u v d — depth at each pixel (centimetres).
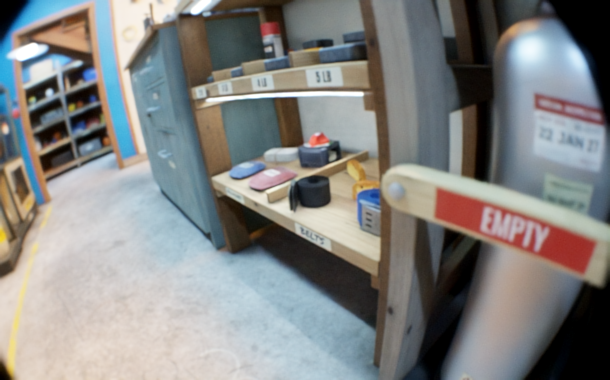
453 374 37.4
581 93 12.9
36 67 284.9
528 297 23.1
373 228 53.6
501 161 25.0
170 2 261.4
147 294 96.4
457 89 32.8
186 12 77.5
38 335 73.3
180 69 90.1
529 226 17.8
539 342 23.7
